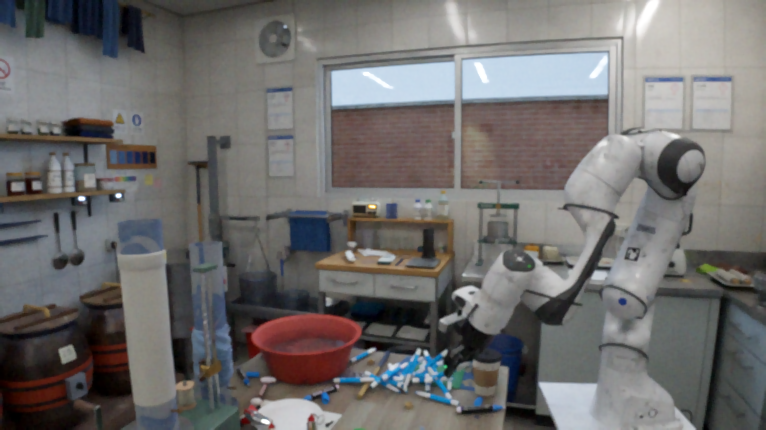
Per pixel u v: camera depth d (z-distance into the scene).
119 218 2.976
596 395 1.079
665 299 2.051
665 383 2.087
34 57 2.340
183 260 2.851
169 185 3.418
